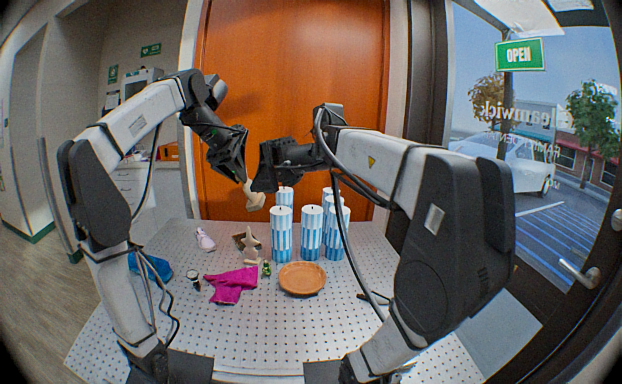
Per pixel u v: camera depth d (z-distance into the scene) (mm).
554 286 252
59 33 531
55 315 454
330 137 307
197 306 492
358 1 869
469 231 96
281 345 419
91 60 1108
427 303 108
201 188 1034
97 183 144
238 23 831
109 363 200
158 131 298
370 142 220
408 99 844
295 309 543
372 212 1227
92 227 135
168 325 397
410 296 125
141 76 1285
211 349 369
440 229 105
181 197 1427
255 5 812
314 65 956
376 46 962
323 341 440
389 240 1034
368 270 725
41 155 711
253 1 802
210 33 822
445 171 103
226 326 450
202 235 782
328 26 900
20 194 692
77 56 887
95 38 1043
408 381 304
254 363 358
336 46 939
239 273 658
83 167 124
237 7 799
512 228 113
